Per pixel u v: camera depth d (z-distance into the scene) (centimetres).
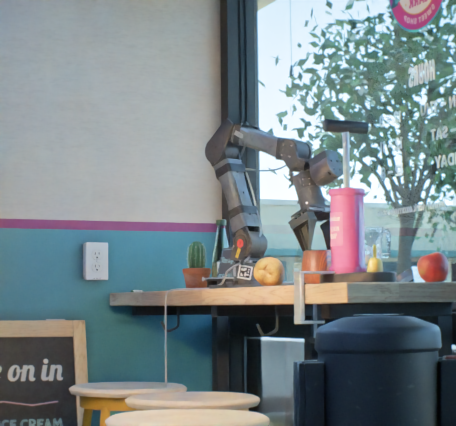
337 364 62.0
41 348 341.0
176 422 209.5
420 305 237.3
